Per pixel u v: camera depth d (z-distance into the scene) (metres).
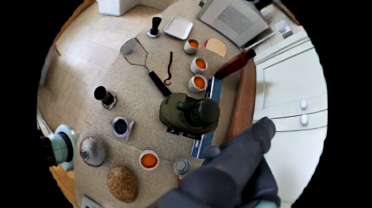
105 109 0.305
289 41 0.249
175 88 0.399
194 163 0.384
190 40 0.403
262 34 0.473
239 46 0.574
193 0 0.553
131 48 0.345
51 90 0.690
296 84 0.242
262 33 0.473
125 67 0.344
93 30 1.025
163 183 0.334
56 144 0.198
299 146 0.174
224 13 0.401
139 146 0.329
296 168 0.148
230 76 0.509
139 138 0.333
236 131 0.379
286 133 0.244
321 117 0.099
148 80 0.369
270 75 0.394
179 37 0.415
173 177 0.349
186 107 0.192
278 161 0.230
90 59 1.016
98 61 1.062
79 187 0.200
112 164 0.286
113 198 0.254
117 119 0.304
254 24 0.371
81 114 0.925
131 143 0.322
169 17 0.443
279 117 0.291
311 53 0.127
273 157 0.257
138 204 0.283
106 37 1.115
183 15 0.478
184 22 0.458
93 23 1.015
